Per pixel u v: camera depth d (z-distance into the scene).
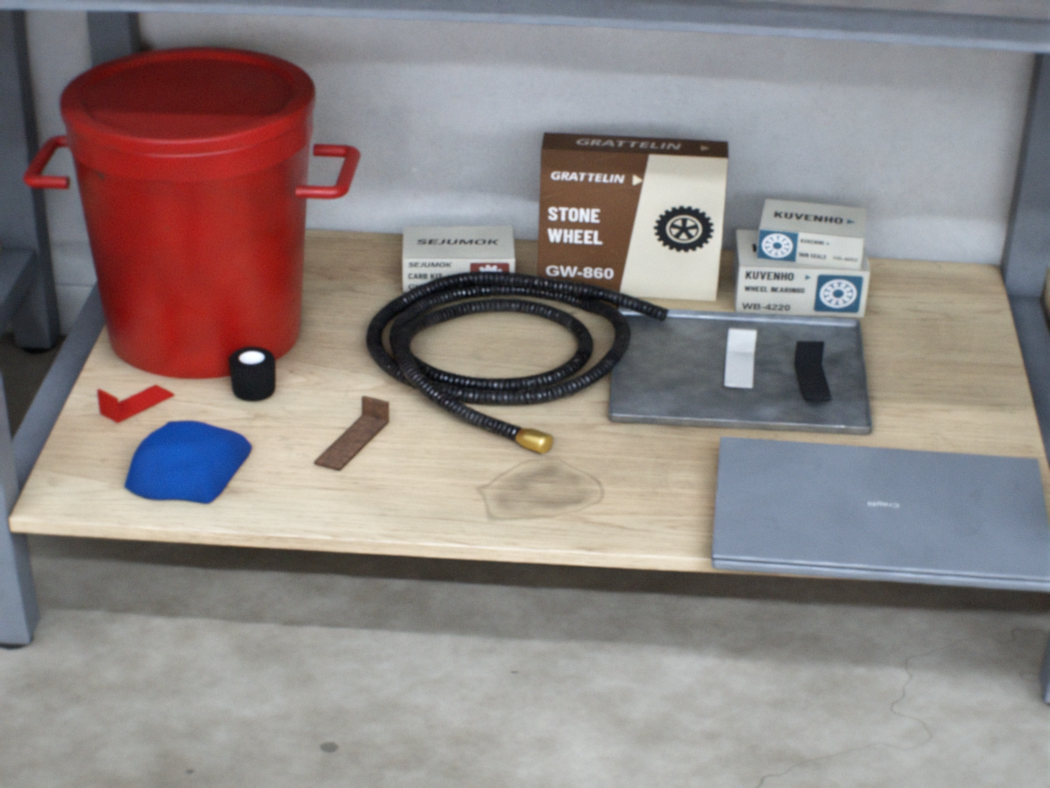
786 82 2.502
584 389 2.334
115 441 2.224
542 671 2.208
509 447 2.230
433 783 2.054
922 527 2.080
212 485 2.128
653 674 2.207
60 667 2.193
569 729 2.129
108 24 2.443
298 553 2.379
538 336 2.433
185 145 2.127
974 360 2.407
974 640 2.264
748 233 2.524
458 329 2.443
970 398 2.335
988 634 2.274
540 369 2.369
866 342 2.437
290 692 2.169
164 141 2.124
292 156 2.217
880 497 2.124
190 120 2.182
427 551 2.084
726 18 1.725
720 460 2.178
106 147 2.153
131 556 2.366
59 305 2.759
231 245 2.228
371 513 2.121
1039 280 2.568
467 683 2.188
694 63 2.495
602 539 2.090
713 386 2.342
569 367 2.345
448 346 2.409
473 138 2.578
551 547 2.077
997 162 2.545
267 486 2.158
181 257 2.224
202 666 2.202
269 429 2.251
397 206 2.645
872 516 2.095
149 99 2.228
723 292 2.533
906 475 2.160
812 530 2.072
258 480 2.167
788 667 2.221
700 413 2.293
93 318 2.488
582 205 2.447
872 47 2.465
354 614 2.285
